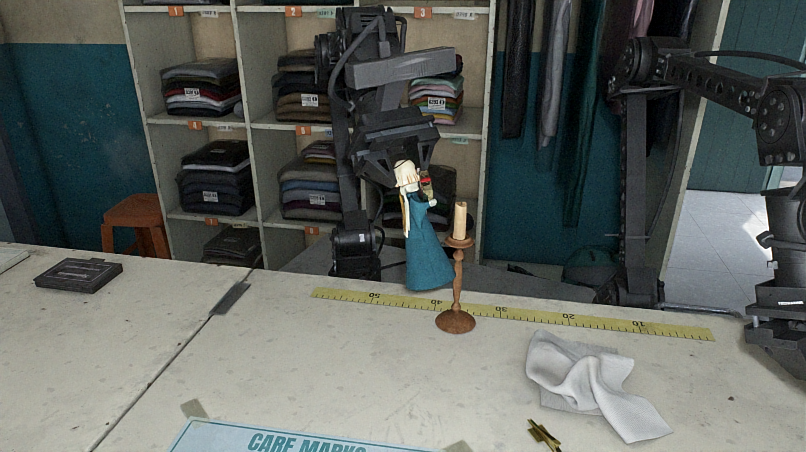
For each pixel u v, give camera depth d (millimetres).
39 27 2319
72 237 2802
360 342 746
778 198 473
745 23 3193
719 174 3599
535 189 2186
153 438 591
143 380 676
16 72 2441
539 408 631
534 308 819
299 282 890
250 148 1911
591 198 2155
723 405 632
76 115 2475
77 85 2405
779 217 475
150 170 2522
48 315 805
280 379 678
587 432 597
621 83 866
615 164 2078
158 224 2235
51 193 2701
